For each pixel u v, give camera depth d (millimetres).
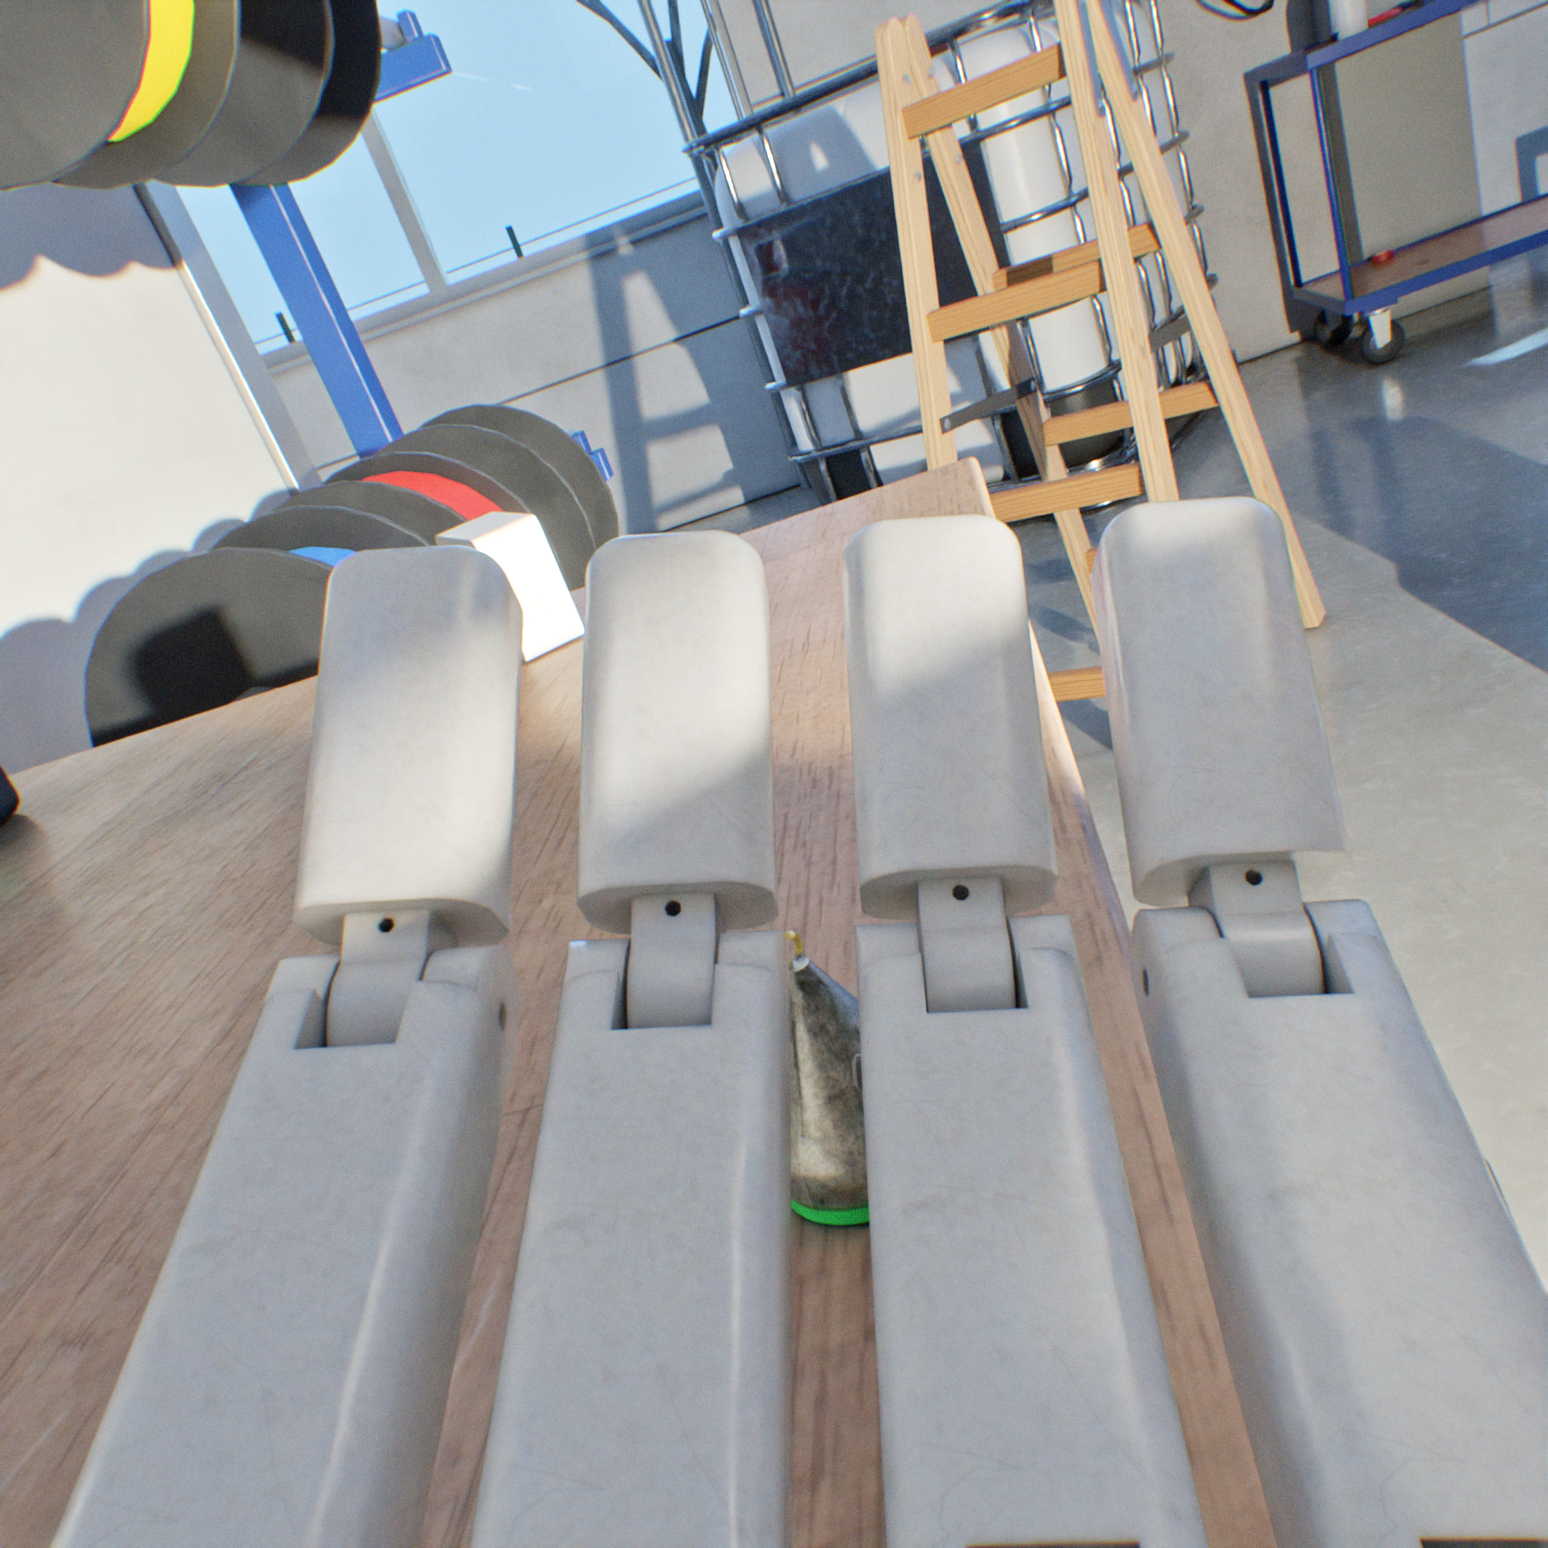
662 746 97
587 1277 74
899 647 99
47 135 674
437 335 5238
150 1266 191
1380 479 3091
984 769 95
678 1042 85
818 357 3794
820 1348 136
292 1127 82
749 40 4803
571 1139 80
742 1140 80
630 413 5320
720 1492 65
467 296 5148
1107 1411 67
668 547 103
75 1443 163
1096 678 2039
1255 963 90
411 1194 79
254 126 871
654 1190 78
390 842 95
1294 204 4433
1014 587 102
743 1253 75
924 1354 70
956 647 99
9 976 325
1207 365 2205
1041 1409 67
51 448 1072
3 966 333
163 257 1312
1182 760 95
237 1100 85
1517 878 1640
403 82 1246
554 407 5324
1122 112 1985
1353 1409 67
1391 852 1772
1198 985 87
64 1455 162
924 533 103
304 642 706
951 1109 80
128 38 656
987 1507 64
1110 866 1974
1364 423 3520
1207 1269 83
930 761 96
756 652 101
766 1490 67
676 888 94
